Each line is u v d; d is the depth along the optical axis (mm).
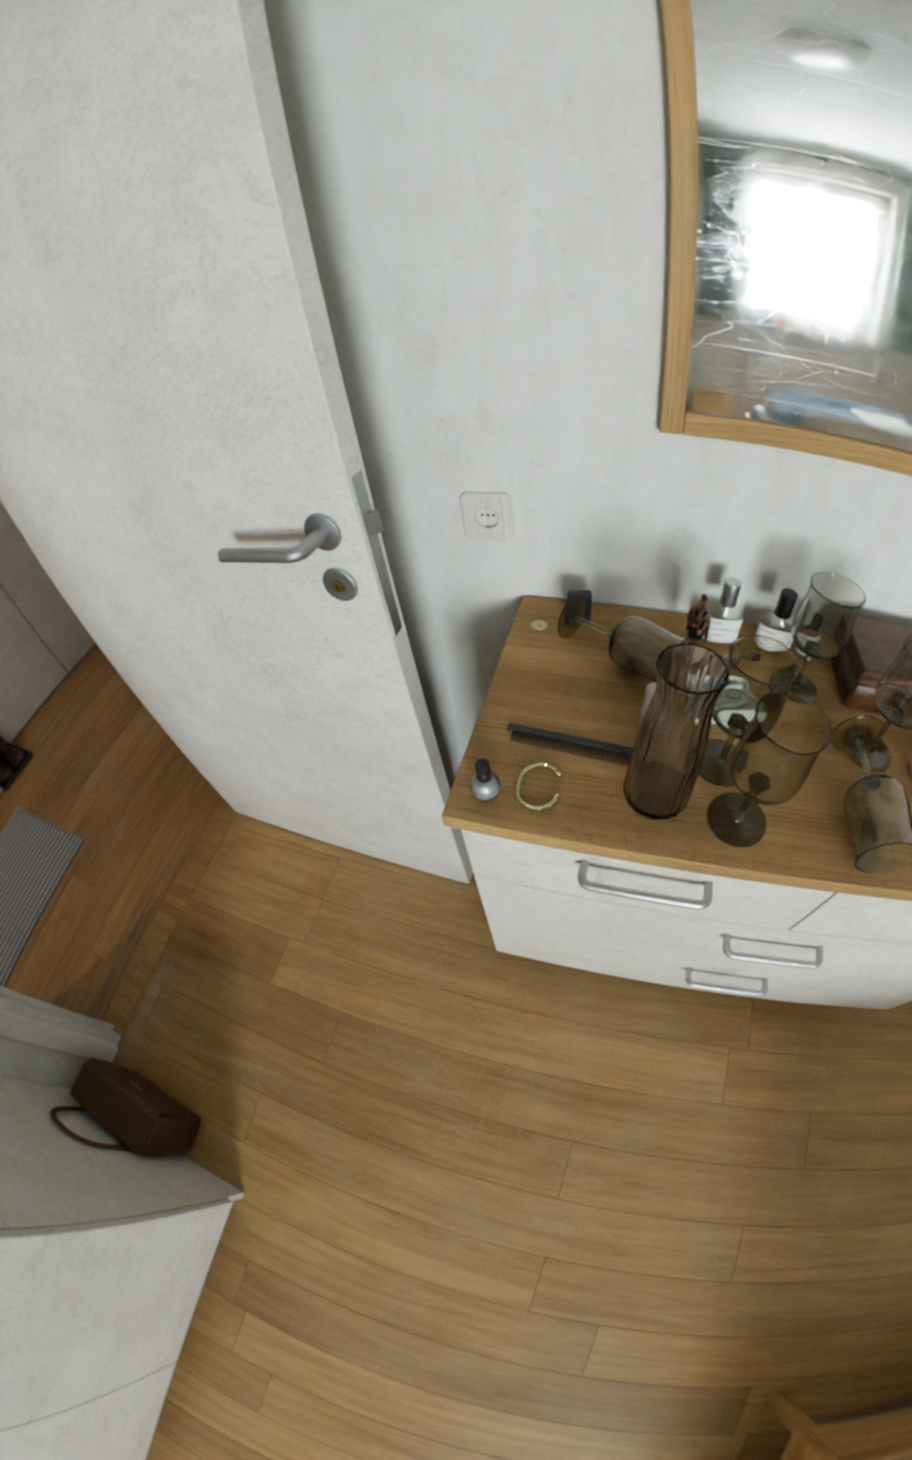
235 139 221
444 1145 929
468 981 1181
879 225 273
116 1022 1132
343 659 740
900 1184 673
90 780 1753
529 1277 715
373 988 1188
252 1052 1087
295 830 1490
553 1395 513
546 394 572
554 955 1013
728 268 379
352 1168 900
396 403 630
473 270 464
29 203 247
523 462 659
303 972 1225
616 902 689
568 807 572
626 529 696
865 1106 823
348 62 258
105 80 148
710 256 375
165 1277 542
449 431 648
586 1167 867
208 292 345
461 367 569
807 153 246
